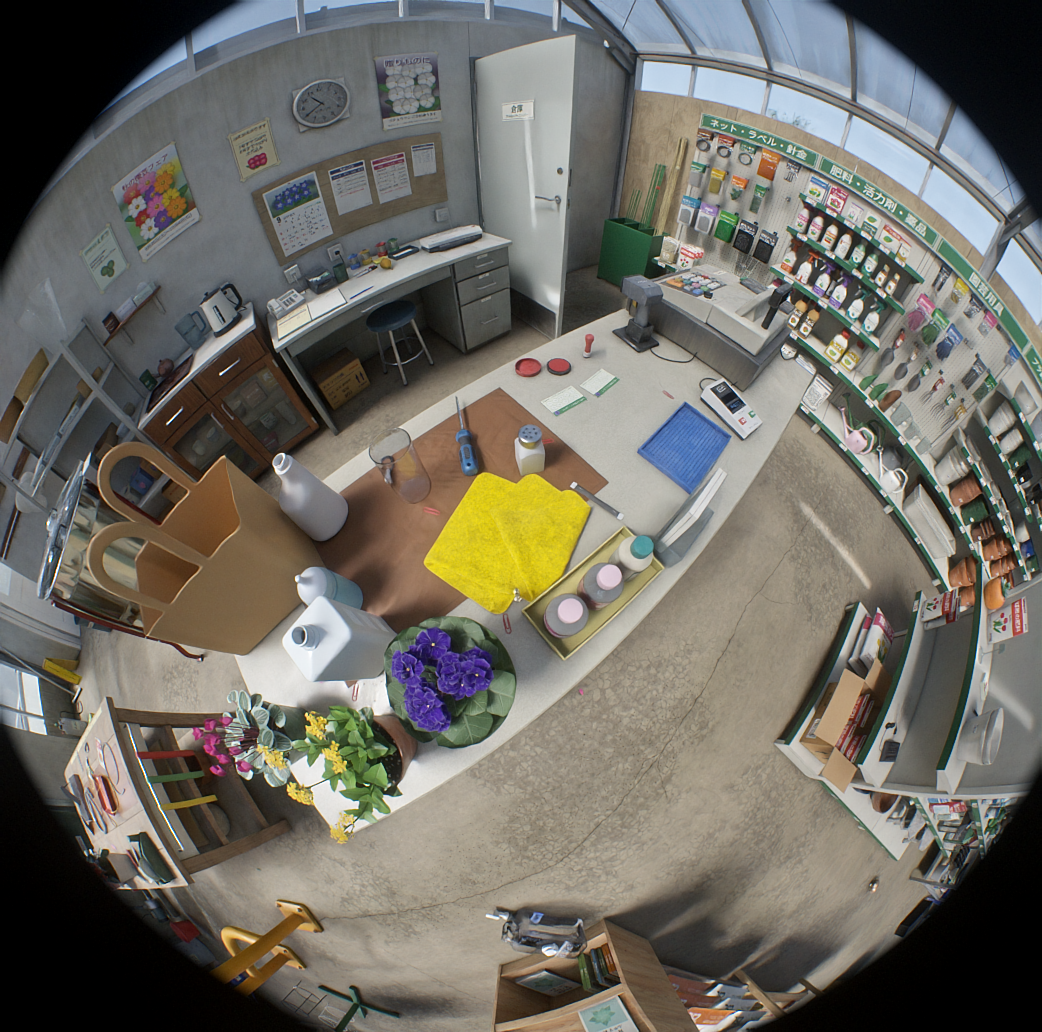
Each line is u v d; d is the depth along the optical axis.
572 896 0.657
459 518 0.570
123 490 0.948
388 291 1.314
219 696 0.975
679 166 1.503
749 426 0.652
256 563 0.355
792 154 0.814
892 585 1.260
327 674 0.300
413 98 0.772
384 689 0.431
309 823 0.743
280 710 0.302
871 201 0.636
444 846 0.789
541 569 0.517
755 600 1.301
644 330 0.768
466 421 0.676
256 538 0.333
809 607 1.262
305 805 0.792
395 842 0.773
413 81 0.667
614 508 0.586
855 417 1.708
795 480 1.625
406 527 0.562
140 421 0.767
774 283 1.510
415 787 0.355
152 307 0.679
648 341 0.812
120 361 0.658
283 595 0.437
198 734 0.188
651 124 1.347
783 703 1.048
